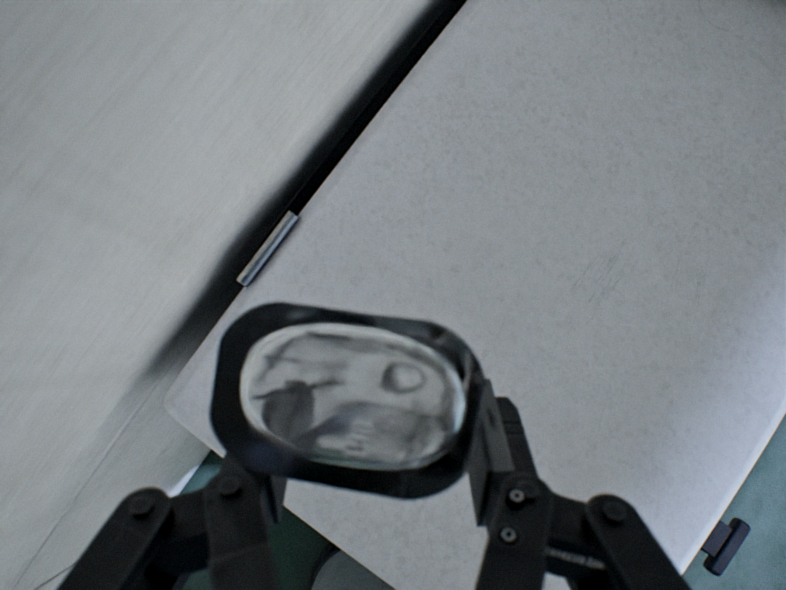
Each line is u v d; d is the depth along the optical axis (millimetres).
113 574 95
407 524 451
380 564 448
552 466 454
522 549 103
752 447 452
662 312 466
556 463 454
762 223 473
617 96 488
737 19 495
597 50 493
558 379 462
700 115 485
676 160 481
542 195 479
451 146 485
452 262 474
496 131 486
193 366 470
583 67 492
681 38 494
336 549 975
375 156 485
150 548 103
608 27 496
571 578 116
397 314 470
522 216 477
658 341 464
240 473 118
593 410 459
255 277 479
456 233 477
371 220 479
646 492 450
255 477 123
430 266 474
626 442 455
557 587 443
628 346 464
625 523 108
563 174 481
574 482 452
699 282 469
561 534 111
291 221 474
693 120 485
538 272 472
